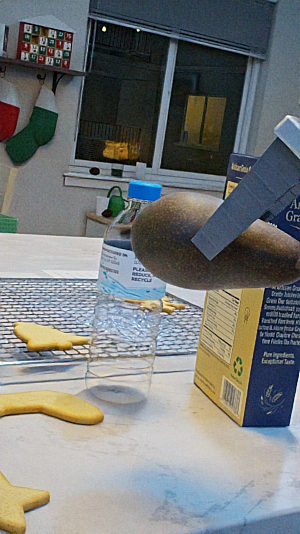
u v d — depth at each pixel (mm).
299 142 388
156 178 5224
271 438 577
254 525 451
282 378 592
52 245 1300
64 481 461
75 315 856
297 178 398
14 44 4360
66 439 522
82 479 467
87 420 550
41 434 524
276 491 490
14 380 621
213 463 518
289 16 5395
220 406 624
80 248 1312
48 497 430
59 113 4612
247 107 5530
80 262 1182
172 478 486
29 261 1129
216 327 639
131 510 438
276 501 476
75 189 4792
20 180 4576
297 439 582
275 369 588
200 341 670
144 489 466
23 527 394
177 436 555
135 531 416
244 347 590
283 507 469
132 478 478
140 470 491
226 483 491
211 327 649
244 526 447
